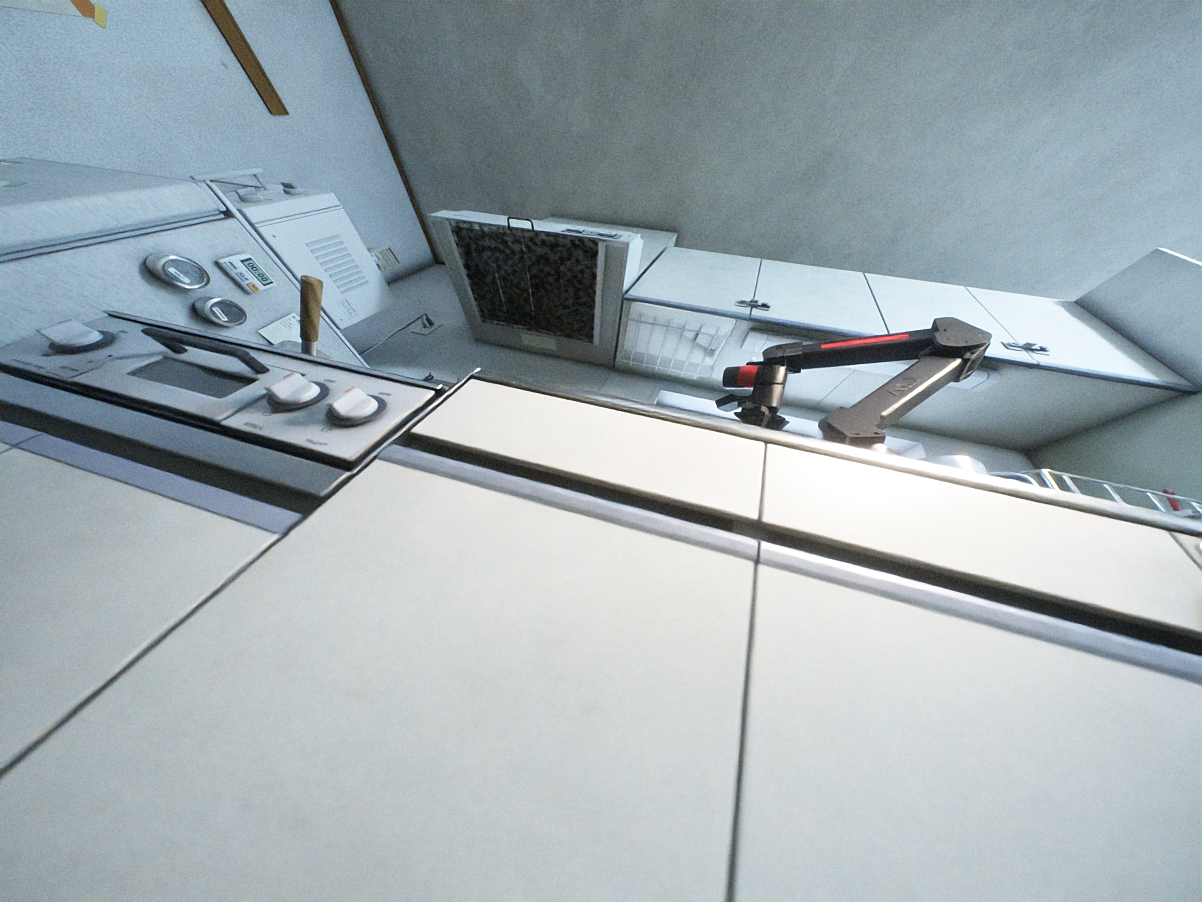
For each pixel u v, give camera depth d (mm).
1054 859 158
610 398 376
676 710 190
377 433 340
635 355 1123
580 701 191
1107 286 984
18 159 633
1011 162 973
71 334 406
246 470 285
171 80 857
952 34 822
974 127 936
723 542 261
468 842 153
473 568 240
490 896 143
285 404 353
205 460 290
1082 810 170
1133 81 809
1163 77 793
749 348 916
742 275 1078
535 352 1280
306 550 244
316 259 793
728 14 888
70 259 493
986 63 843
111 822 152
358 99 1239
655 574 244
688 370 1115
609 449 327
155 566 231
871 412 451
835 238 1254
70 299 505
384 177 1431
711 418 362
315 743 174
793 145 1069
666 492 295
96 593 218
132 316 465
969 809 168
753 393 632
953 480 319
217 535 248
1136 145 887
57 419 342
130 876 143
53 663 191
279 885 143
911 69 882
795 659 210
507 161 1338
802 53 909
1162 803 173
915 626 227
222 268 645
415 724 181
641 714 188
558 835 156
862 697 198
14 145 711
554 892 145
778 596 237
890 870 153
